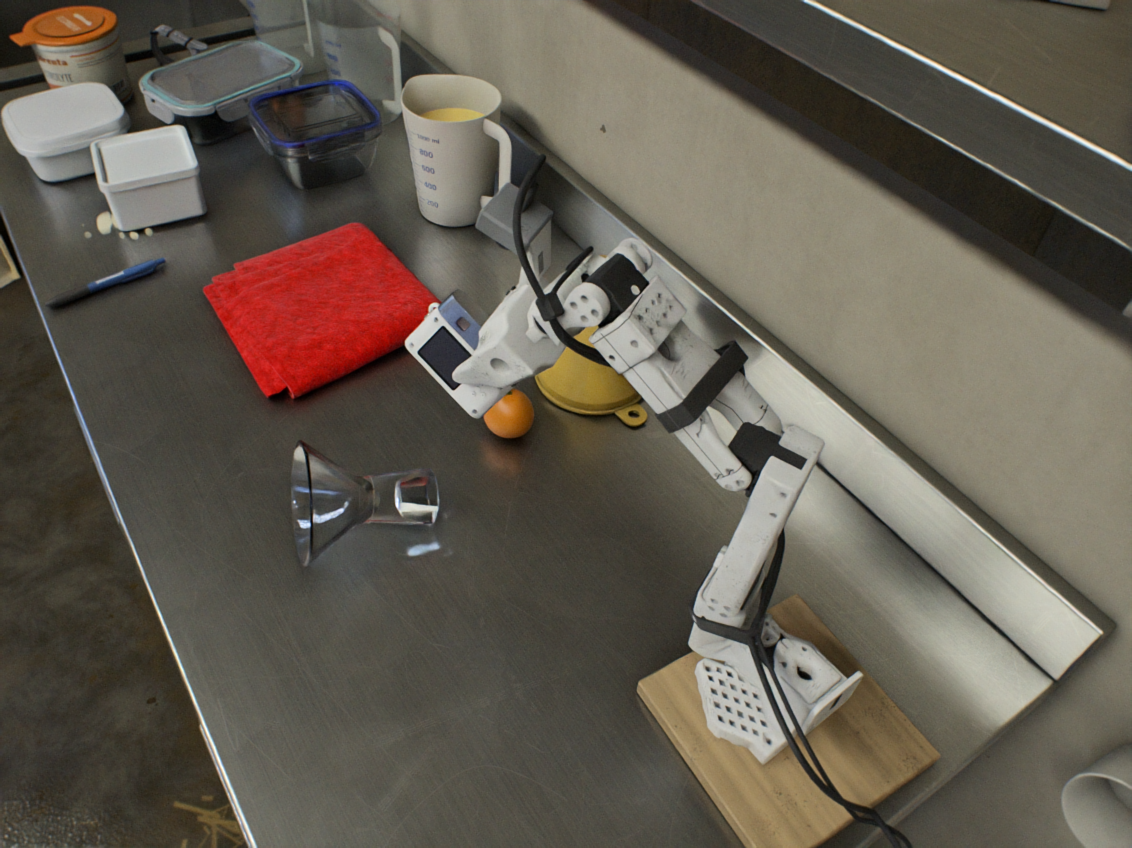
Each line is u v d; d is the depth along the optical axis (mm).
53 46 1206
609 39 929
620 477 855
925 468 771
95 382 913
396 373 941
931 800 960
